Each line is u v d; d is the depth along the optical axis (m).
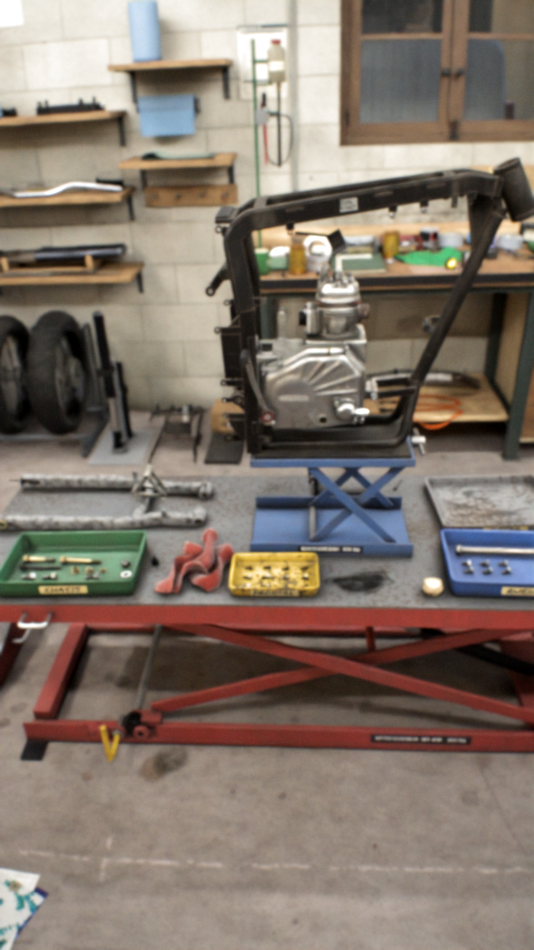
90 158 3.277
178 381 3.813
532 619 1.564
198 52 3.031
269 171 3.259
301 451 1.633
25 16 2.984
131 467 3.335
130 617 1.636
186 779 1.837
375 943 1.456
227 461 3.312
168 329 3.669
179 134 3.204
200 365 3.758
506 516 1.865
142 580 1.688
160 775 1.850
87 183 3.120
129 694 2.098
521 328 3.178
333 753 1.889
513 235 3.176
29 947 1.464
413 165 3.209
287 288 2.871
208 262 3.484
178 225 3.405
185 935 1.488
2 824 1.736
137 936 1.487
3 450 3.543
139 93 3.127
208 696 1.912
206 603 1.604
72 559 1.747
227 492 2.033
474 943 1.441
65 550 1.806
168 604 1.609
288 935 1.481
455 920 1.489
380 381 1.653
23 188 3.223
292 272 2.907
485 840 1.654
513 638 2.186
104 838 1.698
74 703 2.076
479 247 1.448
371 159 3.208
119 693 2.103
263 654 2.218
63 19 2.986
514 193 1.380
